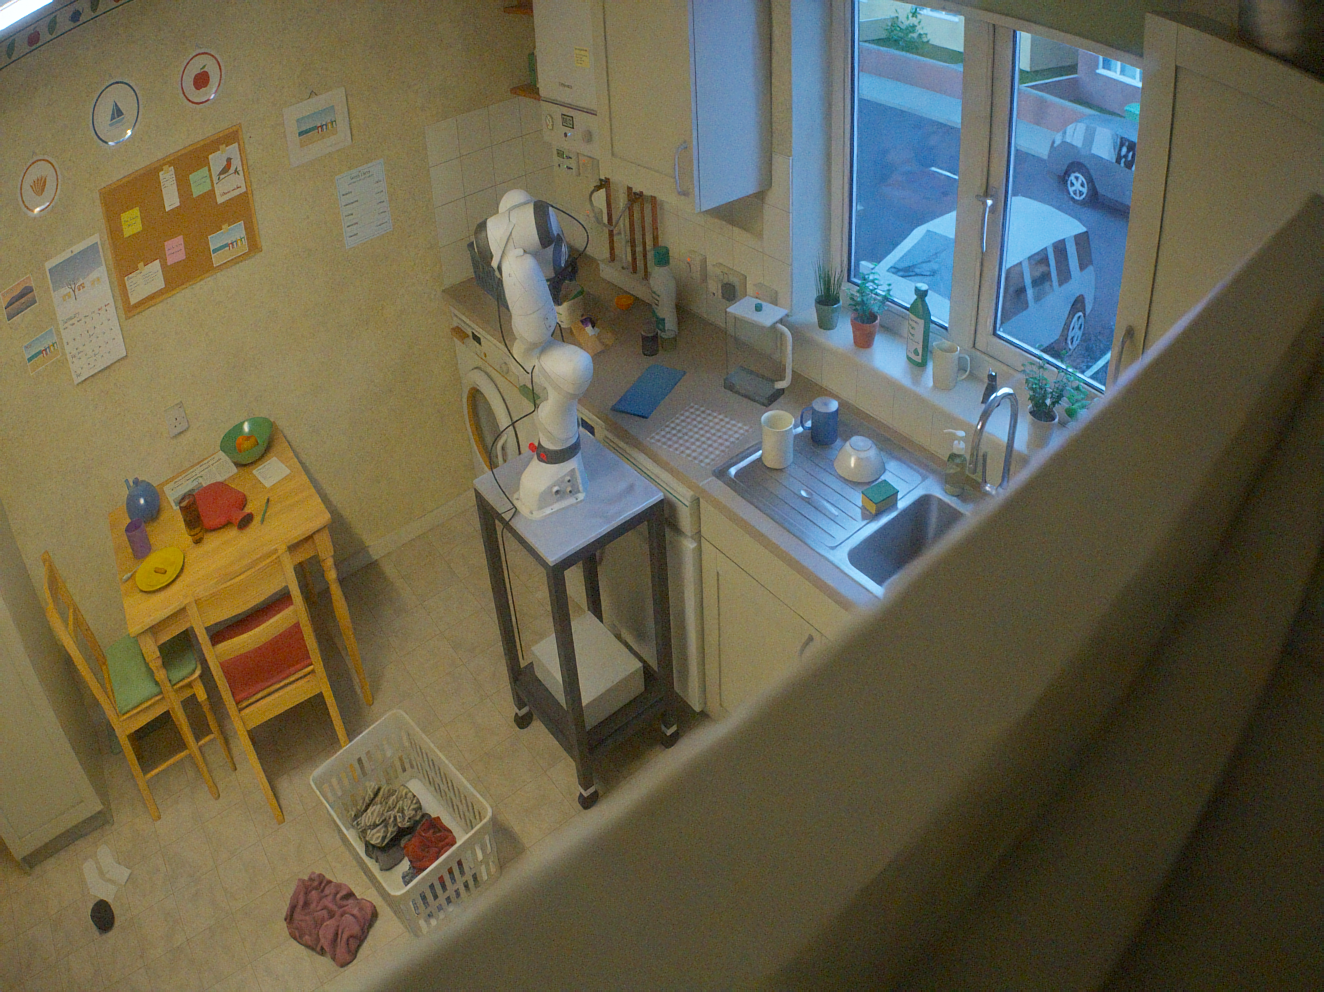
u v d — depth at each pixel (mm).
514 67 3410
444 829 2654
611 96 2686
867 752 130
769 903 112
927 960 127
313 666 2721
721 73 2409
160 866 2604
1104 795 145
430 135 3286
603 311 3323
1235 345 221
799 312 2878
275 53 2729
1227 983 132
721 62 2394
